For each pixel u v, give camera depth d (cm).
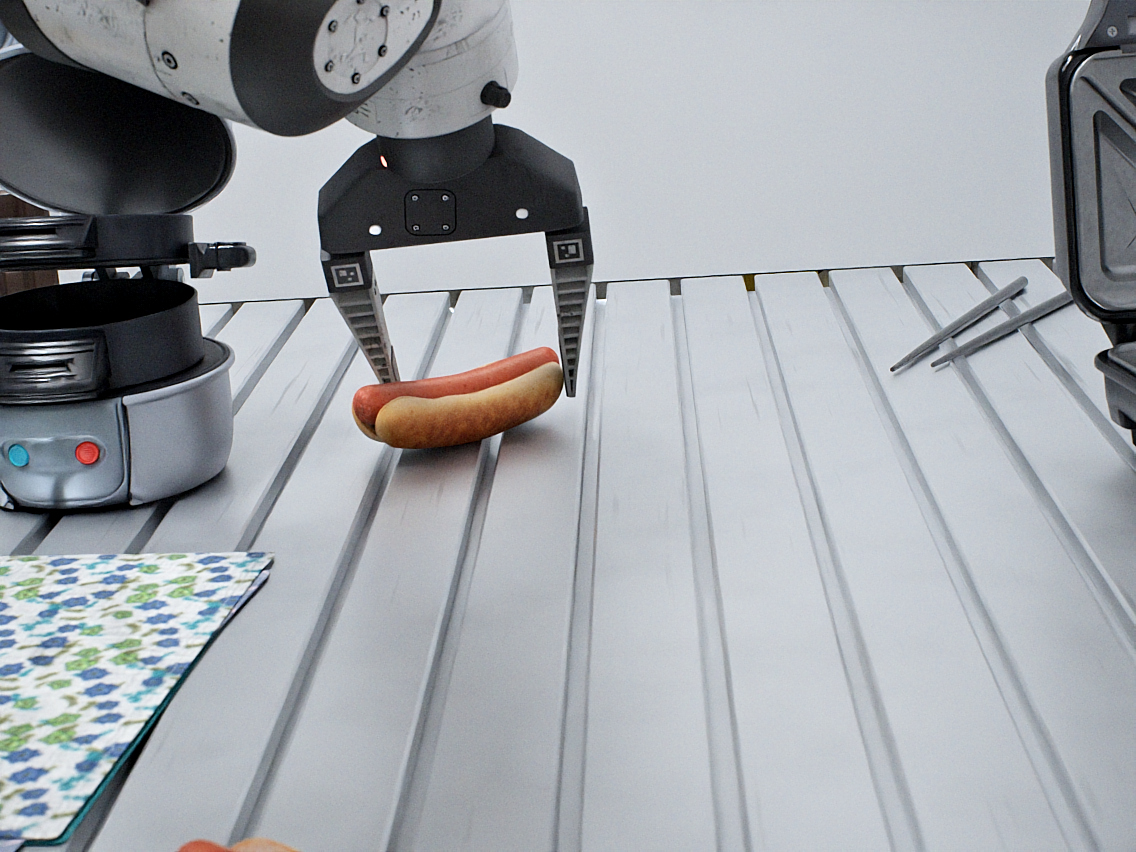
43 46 80.7
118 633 78.8
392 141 89.4
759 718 68.2
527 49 134.0
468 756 66.8
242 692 73.2
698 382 111.2
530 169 92.0
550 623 77.8
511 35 86.9
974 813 60.7
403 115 85.6
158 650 76.8
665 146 135.6
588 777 64.7
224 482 98.7
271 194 137.5
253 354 124.5
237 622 80.1
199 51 74.0
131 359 94.0
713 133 135.2
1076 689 68.8
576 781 67.1
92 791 65.4
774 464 95.8
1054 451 94.9
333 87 75.6
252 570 85.0
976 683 69.8
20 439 92.9
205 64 74.2
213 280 139.4
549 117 135.3
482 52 84.8
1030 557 81.5
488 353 120.9
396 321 130.9
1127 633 75.6
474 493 95.7
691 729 67.7
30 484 93.9
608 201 136.9
